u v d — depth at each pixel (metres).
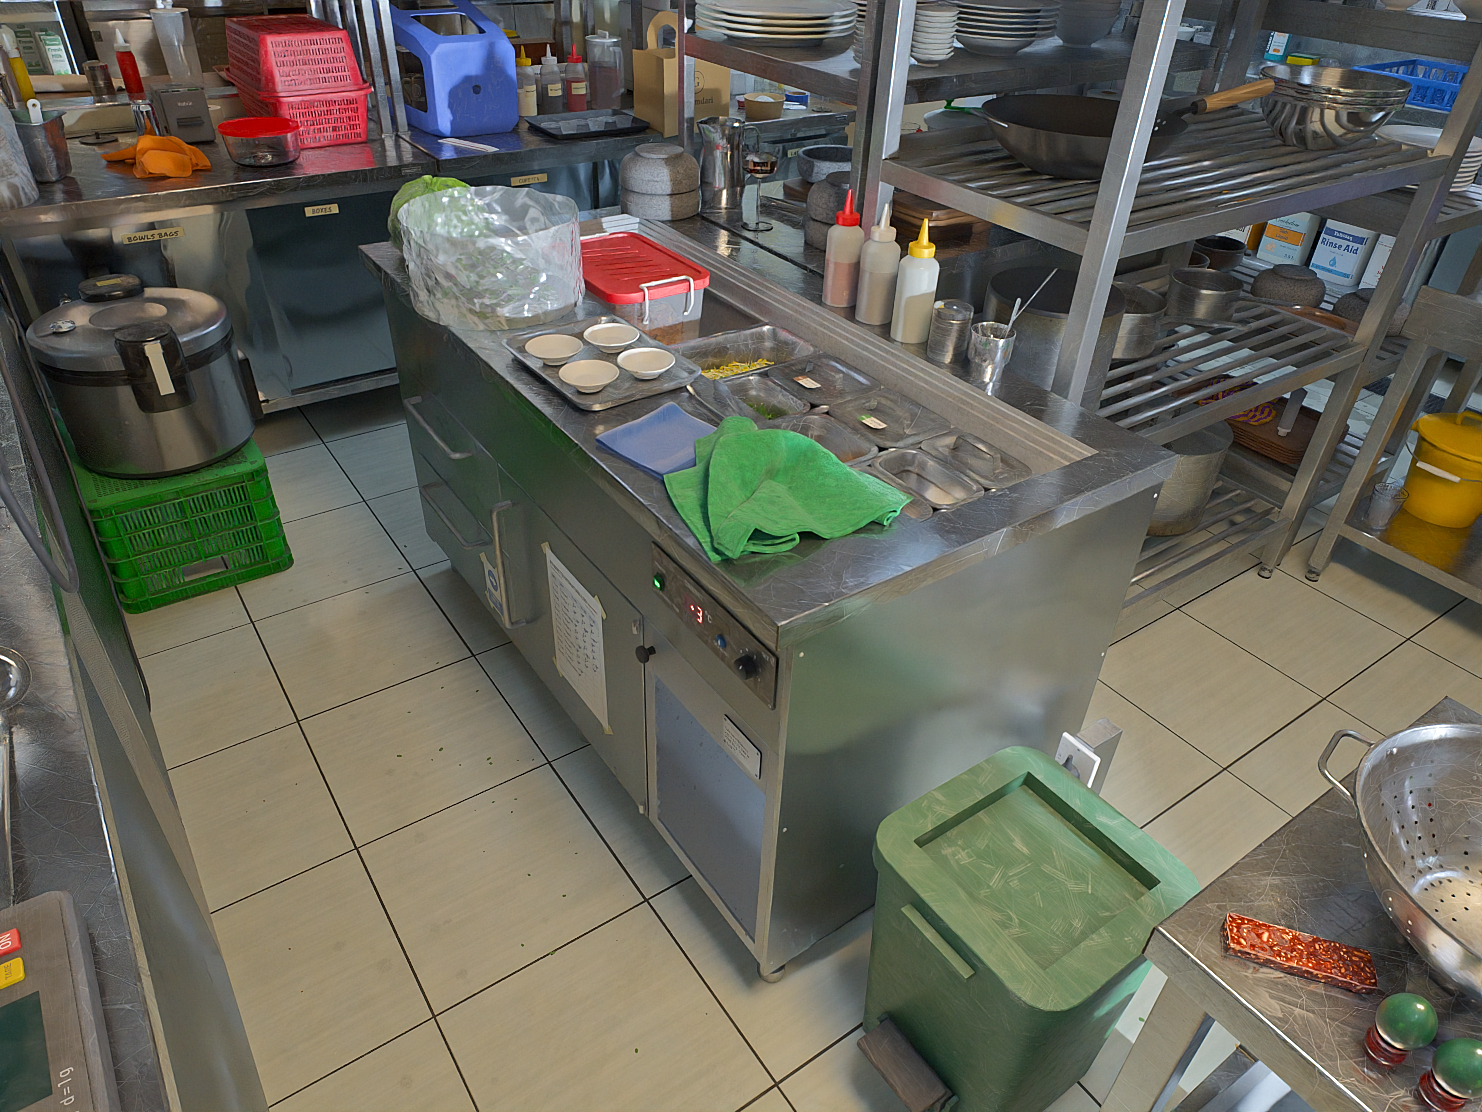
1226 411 2.027
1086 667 1.688
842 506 1.296
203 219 2.628
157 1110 0.668
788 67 1.991
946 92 1.941
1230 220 1.675
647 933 1.742
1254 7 2.257
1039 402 1.599
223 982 1.403
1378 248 3.917
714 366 1.947
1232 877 0.856
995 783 1.426
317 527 2.725
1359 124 1.941
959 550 1.252
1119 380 2.828
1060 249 2.376
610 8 3.701
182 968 1.032
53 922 0.729
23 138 2.458
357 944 1.705
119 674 1.611
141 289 2.377
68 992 0.685
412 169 2.837
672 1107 1.503
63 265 2.500
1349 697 2.312
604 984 1.661
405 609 2.449
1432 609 2.604
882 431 1.653
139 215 2.538
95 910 0.790
